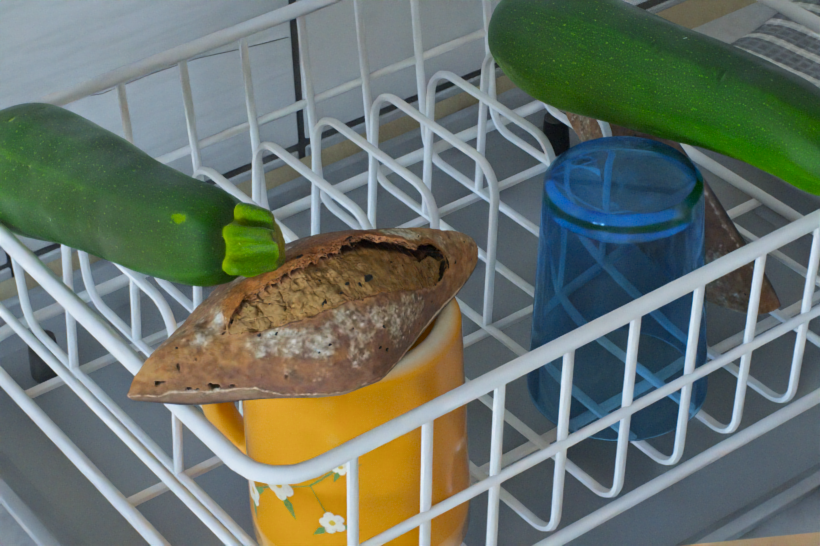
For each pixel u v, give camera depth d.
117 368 0.904
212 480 0.843
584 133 0.915
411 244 0.715
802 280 0.940
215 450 0.677
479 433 0.861
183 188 0.695
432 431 0.695
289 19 0.909
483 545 0.808
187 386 0.684
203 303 0.703
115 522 0.825
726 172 0.968
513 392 0.882
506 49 0.861
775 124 0.771
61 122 0.768
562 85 0.842
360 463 0.720
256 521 0.768
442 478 0.742
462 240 0.734
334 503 0.731
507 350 0.905
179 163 0.977
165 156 0.903
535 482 0.836
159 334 0.888
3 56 0.891
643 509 0.821
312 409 0.710
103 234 0.714
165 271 0.697
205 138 0.914
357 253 0.708
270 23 0.903
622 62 0.820
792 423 0.860
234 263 0.683
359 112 1.031
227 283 0.707
